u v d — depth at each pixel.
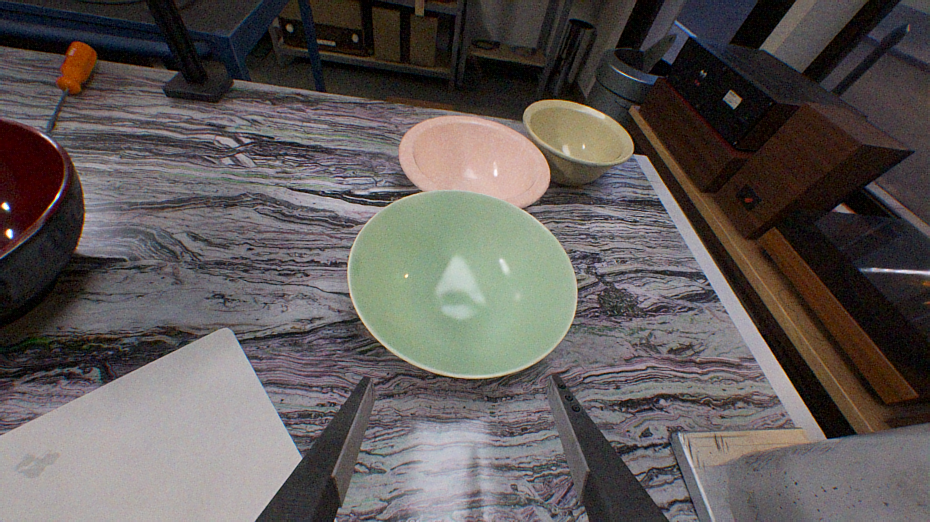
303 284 0.290
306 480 0.105
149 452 0.202
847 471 0.174
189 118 0.396
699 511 0.232
